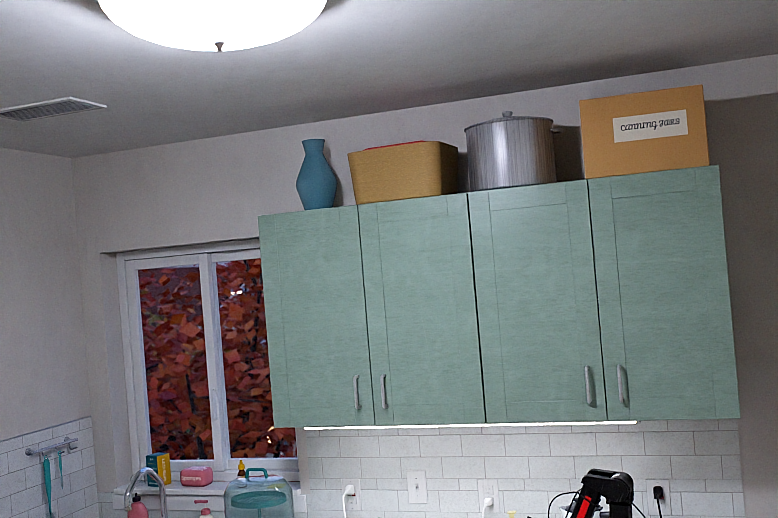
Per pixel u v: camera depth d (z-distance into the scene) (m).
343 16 1.854
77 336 3.358
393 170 2.665
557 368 2.469
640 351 2.393
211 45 1.629
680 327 2.358
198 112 2.732
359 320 2.666
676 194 2.357
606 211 2.417
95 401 3.385
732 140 2.607
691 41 2.325
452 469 2.905
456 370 2.568
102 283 3.373
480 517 2.875
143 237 3.303
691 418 2.349
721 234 2.318
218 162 3.191
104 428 3.373
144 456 3.441
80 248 3.400
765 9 2.068
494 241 2.525
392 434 2.974
